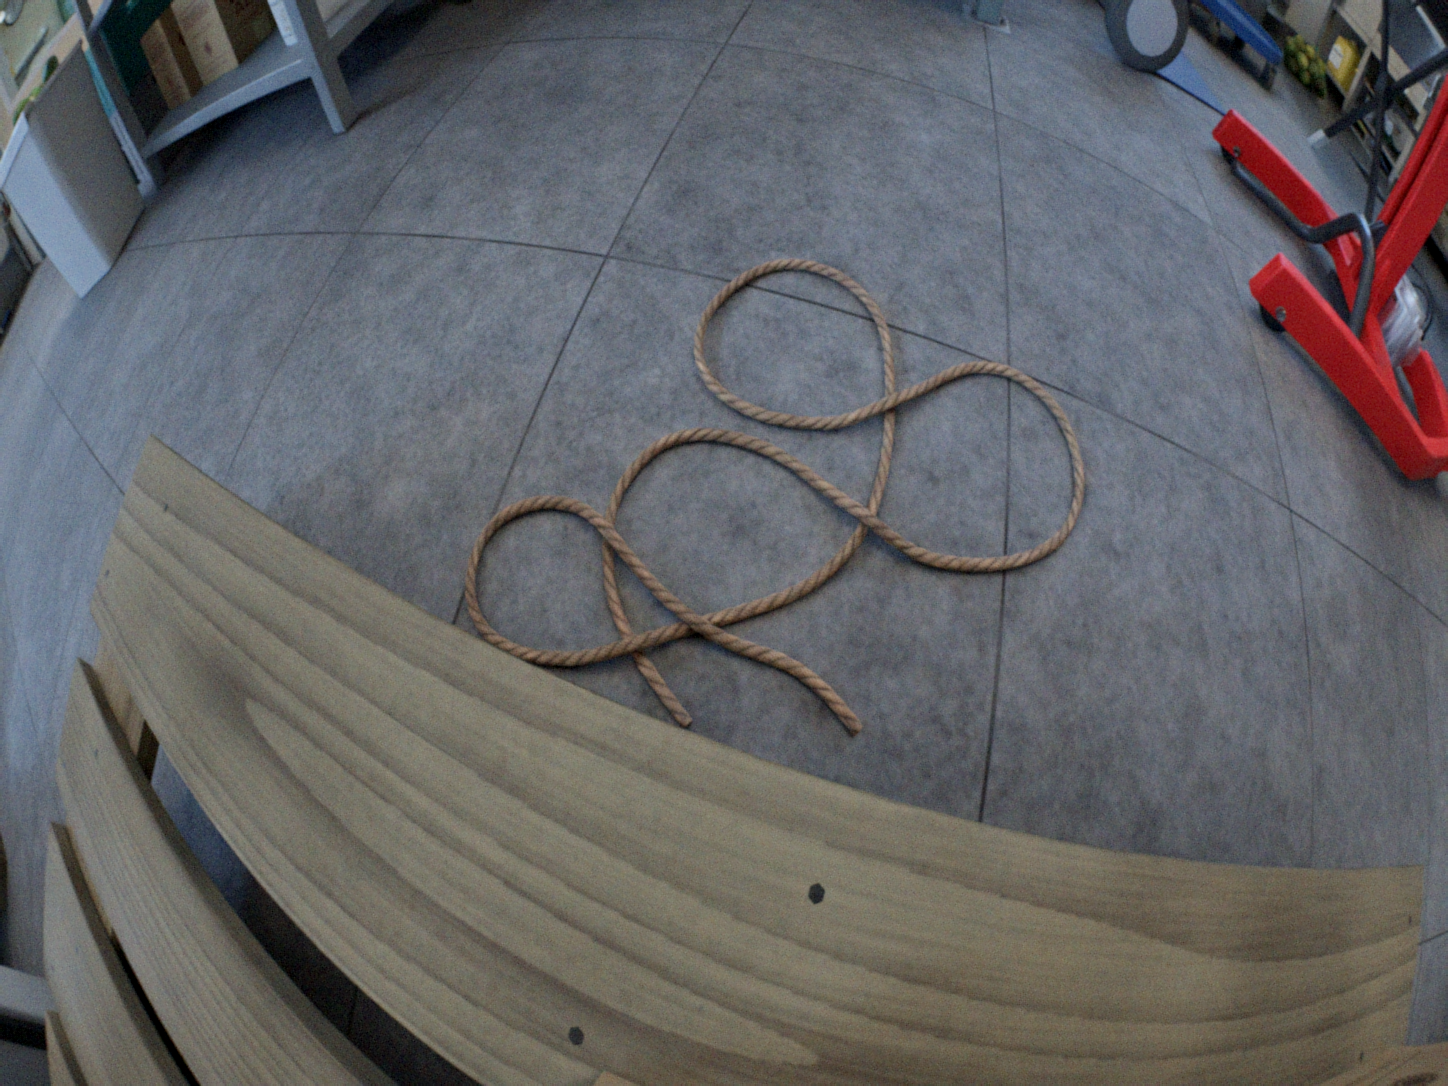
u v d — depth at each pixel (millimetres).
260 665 214
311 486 421
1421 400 443
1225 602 371
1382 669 327
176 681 207
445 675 217
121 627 216
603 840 195
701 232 515
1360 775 292
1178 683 349
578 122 604
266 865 178
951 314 477
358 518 408
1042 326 475
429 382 458
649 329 470
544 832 195
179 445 452
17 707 287
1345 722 315
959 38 710
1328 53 1337
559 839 194
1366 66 957
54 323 733
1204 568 383
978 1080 157
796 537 398
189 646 216
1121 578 382
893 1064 162
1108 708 346
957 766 338
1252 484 415
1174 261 531
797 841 195
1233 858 293
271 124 769
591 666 366
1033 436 429
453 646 221
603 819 197
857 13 726
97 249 640
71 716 185
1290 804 299
